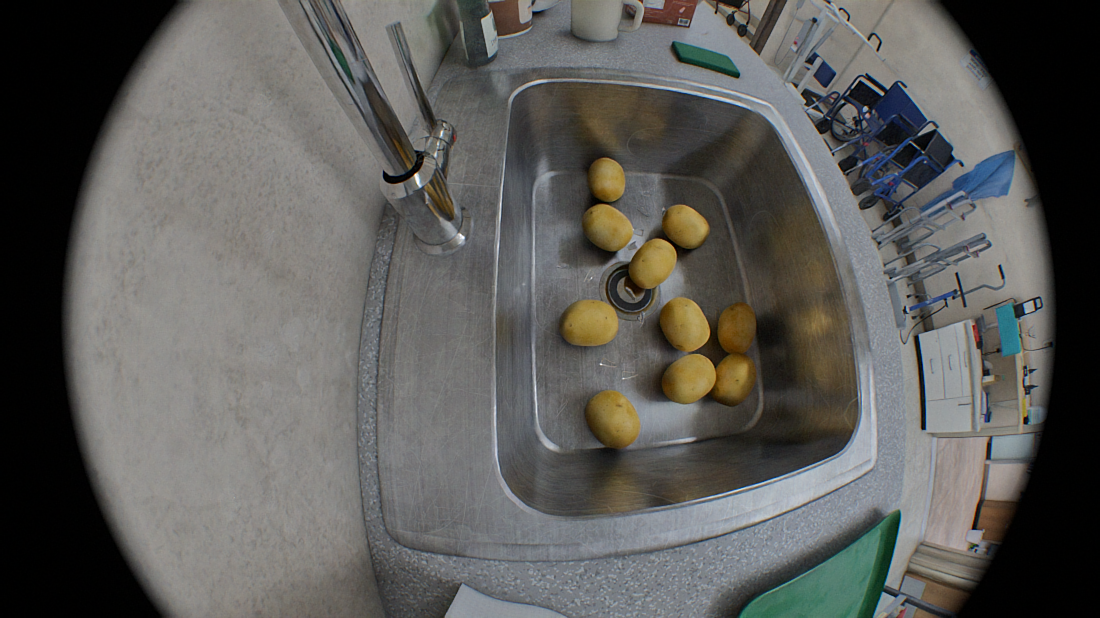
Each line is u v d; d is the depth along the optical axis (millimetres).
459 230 222
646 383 371
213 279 76
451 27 320
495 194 242
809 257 274
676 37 351
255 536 72
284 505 101
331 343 175
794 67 1331
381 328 210
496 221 235
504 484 186
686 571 166
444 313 215
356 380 203
